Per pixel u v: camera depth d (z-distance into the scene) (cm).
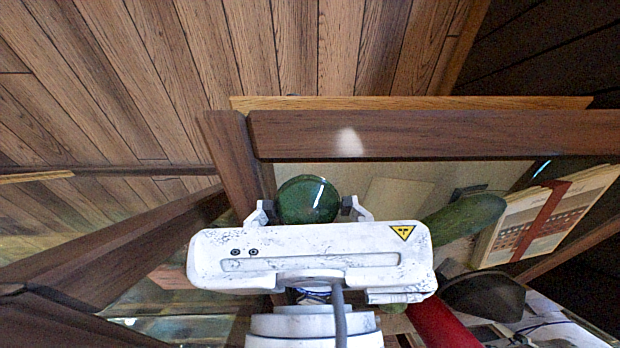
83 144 70.2
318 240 13.6
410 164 29.5
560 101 26.6
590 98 26.6
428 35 52.2
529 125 13.8
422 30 51.5
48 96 59.2
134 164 76.7
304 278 12.2
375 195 33.6
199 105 62.4
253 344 9.6
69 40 50.5
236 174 15.9
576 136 14.5
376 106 26.3
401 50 54.3
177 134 68.8
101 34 49.9
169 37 50.7
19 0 45.3
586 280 30.8
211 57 53.9
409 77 59.0
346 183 31.7
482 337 155.3
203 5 46.9
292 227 14.0
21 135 67.2
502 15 41.3
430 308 31.7
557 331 54.8
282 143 14.1
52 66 54.1
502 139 14.5
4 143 69.0
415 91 61.7
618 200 21.7
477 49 47.4
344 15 48.9
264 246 13.6
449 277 161.3
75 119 64.1
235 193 17.3
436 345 27.7
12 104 60.4
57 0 45.5
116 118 64.4
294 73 57.2
